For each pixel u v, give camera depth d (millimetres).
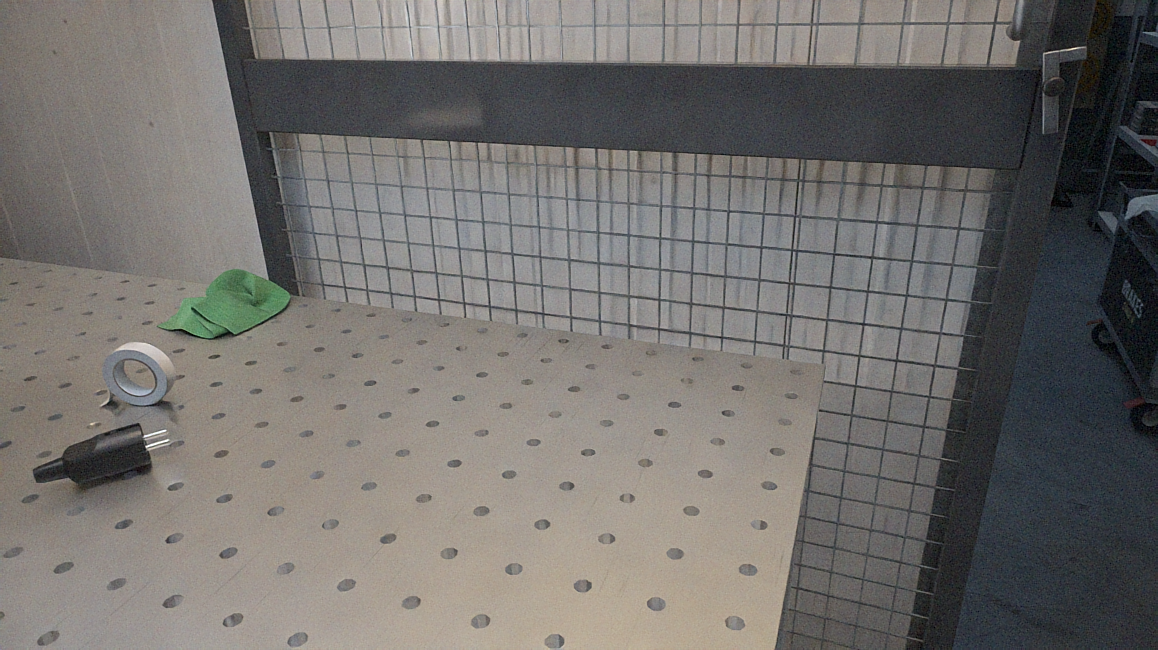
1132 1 4293
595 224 1261
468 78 1165
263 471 657
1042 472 2155
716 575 528
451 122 1204
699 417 716
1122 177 4629
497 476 640
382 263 1455
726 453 662
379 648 479
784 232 1154
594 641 479
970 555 1166
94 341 910
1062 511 2000
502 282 1376
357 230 1372
